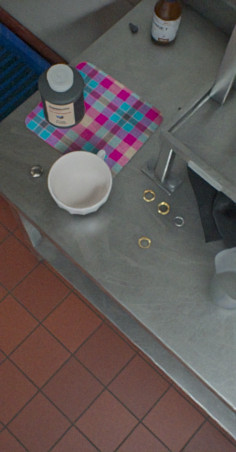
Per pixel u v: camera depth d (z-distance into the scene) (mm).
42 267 1796
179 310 939
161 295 947
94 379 1679
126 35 1133
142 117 1065
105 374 1685
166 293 948
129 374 1688
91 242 976
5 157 1028
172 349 916
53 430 1625
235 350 918
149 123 1061
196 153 852
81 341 1718
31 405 1647
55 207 996
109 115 1064
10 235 1830
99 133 1050
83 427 1631
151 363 1701
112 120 1060
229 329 930
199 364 908
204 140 860
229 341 923
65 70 949
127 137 1048
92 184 1002
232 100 887
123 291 947
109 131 1052
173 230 989
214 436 1634
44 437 1618
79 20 1646
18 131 1048
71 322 1737
